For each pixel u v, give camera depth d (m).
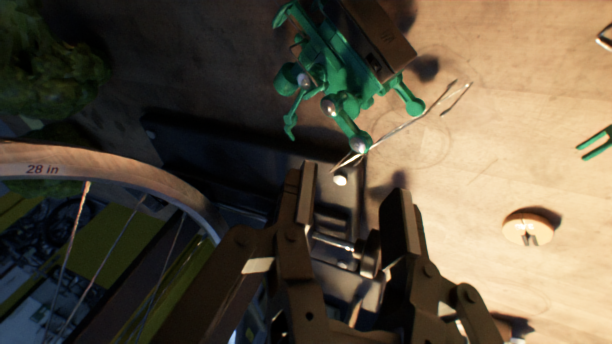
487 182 0.284
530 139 0.241
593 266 0.297
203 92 0.366
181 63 0.349
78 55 0.330
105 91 0.456
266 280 0.127
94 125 0.548
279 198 0.143
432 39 0.223
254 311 2.274
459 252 0.366
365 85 0.199
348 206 0.360
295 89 0.246
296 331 0.093
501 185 0.280
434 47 0.226
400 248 0.137
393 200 0.156
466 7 0.201
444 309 0.128
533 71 0.210
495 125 0.246
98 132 0.560
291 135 0.249
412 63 0.240
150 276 0.379
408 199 0.150
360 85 0.202
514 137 0.246
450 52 0.223
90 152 0.211
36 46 0.332
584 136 0.224
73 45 0.403
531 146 0.245
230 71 0.326
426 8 0.211
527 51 0.203
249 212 0.423
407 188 0.332
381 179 0.339
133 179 0.248
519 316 0.400
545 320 0.383
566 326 0.374
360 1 0.187
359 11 0.183
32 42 0.329
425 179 0.313
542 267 0.326
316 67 0.211
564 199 0.263
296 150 0.341
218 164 0.419
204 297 0.096
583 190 0.251
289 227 0.120
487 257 0.351
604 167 0.232
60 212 5.489
